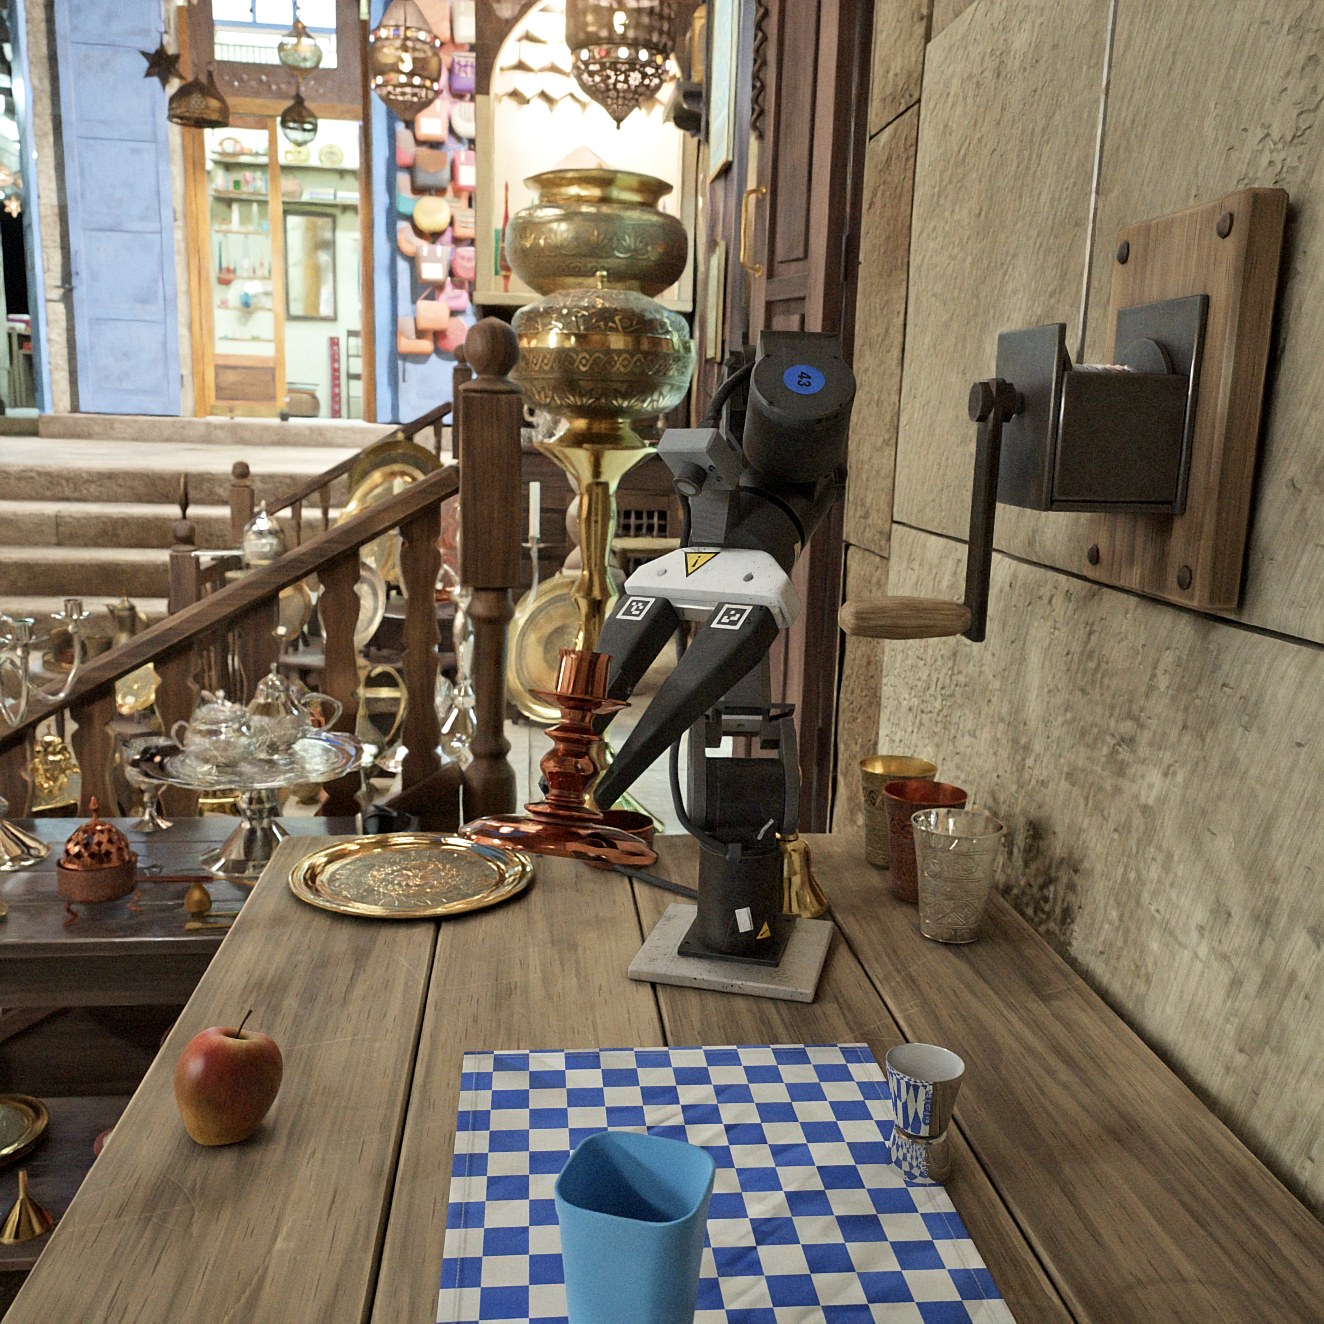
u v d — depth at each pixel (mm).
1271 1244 702
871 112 1793
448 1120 793
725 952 1013
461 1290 641
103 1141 2000
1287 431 813
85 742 2166
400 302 9912
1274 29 832
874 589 1753
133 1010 2257
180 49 9865
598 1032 910
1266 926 819
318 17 9958
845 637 1946
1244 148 865
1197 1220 720
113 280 9887
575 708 648
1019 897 1220
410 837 1285
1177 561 869
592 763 653
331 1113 797
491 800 2221
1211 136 901
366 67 10017
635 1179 599
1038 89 1205
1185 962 917
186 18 9832
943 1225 705
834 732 1970
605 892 1175
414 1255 668
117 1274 649
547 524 4742
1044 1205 728
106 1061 2269
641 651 725
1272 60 834
